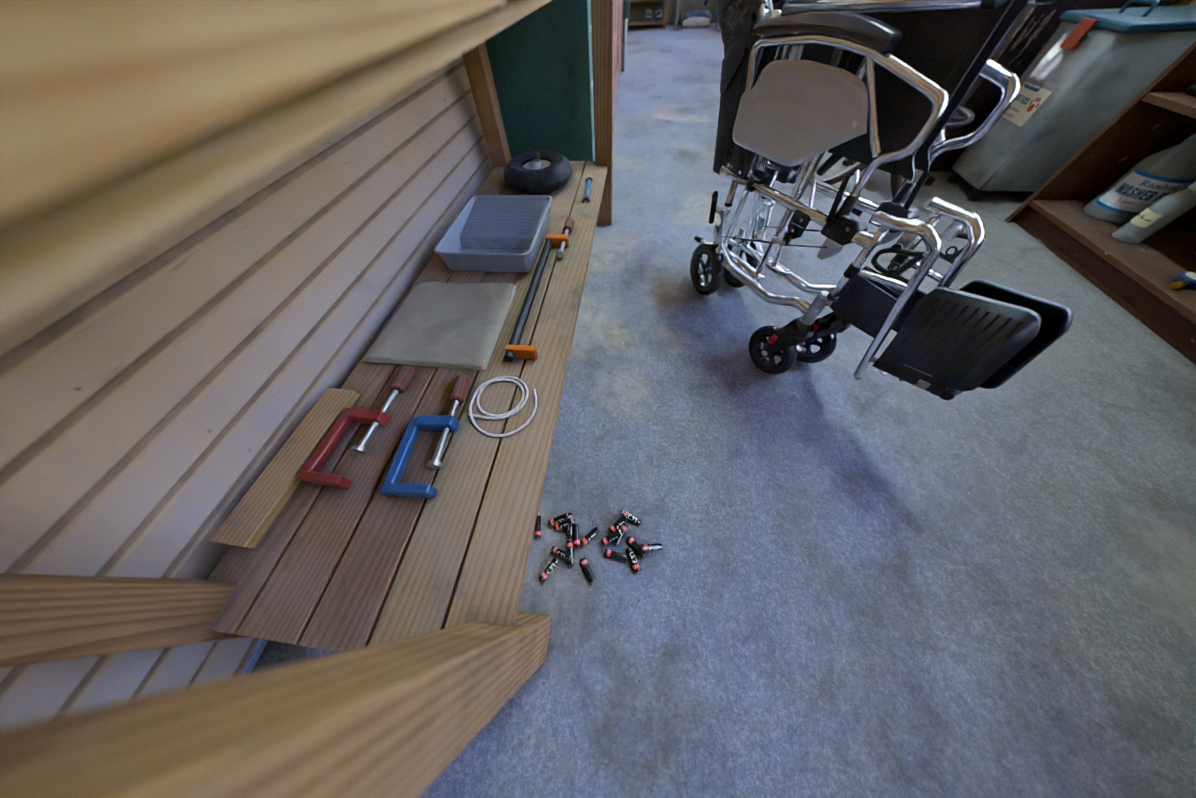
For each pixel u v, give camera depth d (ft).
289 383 2.011
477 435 1.876
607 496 2.409
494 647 0.975
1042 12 3.802
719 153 2.873
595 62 3.271
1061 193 3.943
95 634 1.076
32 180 0.177
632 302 3.686
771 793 1.545
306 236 2.058
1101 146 3.540
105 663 1.354
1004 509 2.230
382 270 2.699
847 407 2.758
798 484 2.396
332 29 0.339
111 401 1.319
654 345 3.281
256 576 1.494
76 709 1.286
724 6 2.388
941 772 1.559
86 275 0.233
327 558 1.525
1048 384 2.799
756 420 2.725
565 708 1.750
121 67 0.204
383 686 0.505
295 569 1.504
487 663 0.925
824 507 2.293
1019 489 2.303
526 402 1.997
